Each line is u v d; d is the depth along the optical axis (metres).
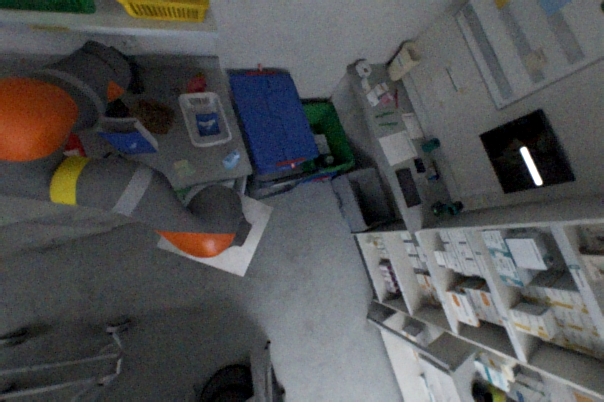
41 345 1.283
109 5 0.619
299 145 1.188
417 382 1.884
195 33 0.703
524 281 1.003
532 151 1.025
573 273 0.780
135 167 0.470
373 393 1.923
